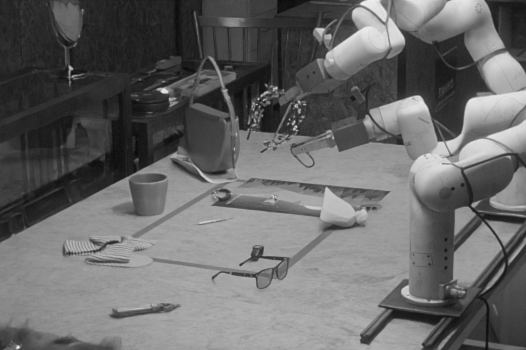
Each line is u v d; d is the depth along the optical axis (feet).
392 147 14.439
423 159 9.709
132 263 10.984
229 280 10.625
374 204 12.420
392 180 13.243
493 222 11.951
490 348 14.508
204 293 10.360
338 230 11.783
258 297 10.267
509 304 16.198
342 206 11.845
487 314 9.905
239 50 26.303
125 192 12.949
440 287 9.816
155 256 11.184
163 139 16.564
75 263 11.041
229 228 11.868
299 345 9.383
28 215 13.362
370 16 10.531
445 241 9.753
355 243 11.446
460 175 9.384
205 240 11.562
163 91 15.121
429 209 9.741
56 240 11.604
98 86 13.326
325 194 11.879
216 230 11.818
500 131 10.289
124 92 13.848
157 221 12.077
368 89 10.784
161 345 9.408
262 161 13.959
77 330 9.683
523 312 16.224
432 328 9.650
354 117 10.952
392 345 9.366
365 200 12.611
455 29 11.478
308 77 10.704
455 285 9.881
